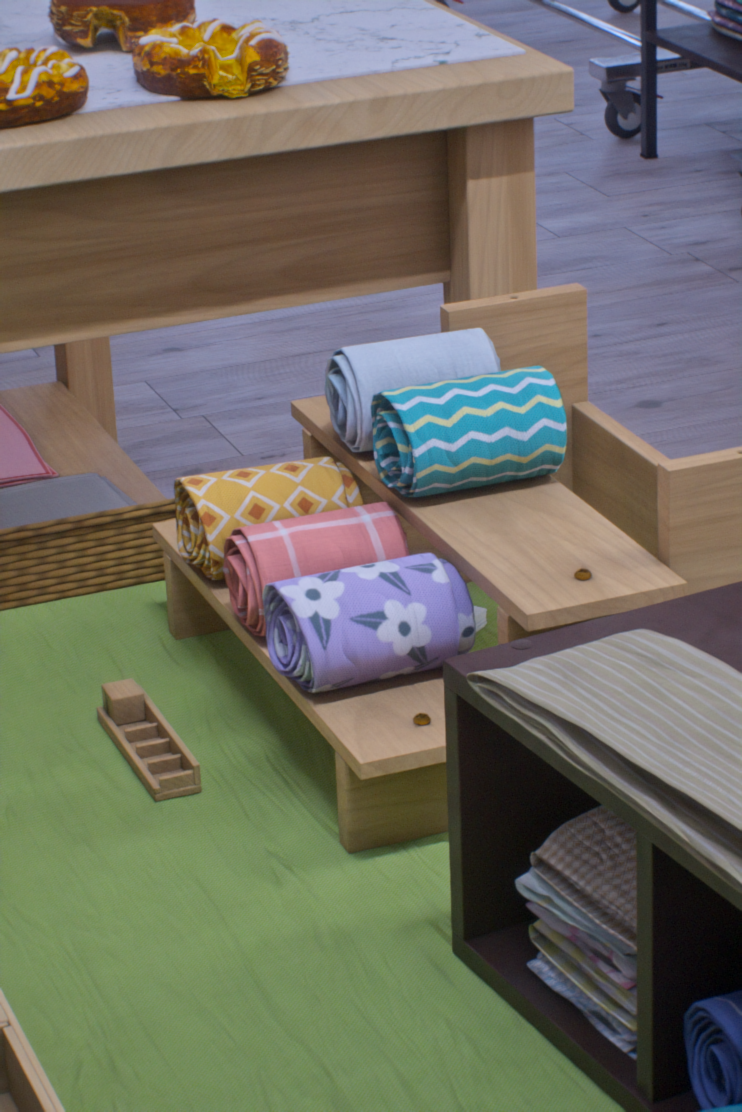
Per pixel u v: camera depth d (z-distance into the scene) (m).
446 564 1.565
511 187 1.894
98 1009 1.387
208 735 1.655
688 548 1.529
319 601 1.525
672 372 3.492
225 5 2.062
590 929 1.314
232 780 1.602
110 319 1.856
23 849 1.538
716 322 3.659
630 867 1.332
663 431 3.309
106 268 1.843
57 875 1.510
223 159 1.790
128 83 1.856
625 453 1.758
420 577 1.548
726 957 1.263
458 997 1.385
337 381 1.683
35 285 1.829
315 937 1.441
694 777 1.199
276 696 1.698
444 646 1.549
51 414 2.949
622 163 4.367
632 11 5.325
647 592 1.502
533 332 1.793
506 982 1.373
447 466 1.606
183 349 3.644
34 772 1.620
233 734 1.654
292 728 1.658
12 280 1.822
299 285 1.898
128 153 1.765
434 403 1.607
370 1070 1.329
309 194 1.877
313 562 1.598
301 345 3.640
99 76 1.877
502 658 1.357
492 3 5.434
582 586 1.509
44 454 2.843
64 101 1.780
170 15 1.931
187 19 1.946
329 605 1.524
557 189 4.250
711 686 1.285
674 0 4.837
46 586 2.378
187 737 1.653
